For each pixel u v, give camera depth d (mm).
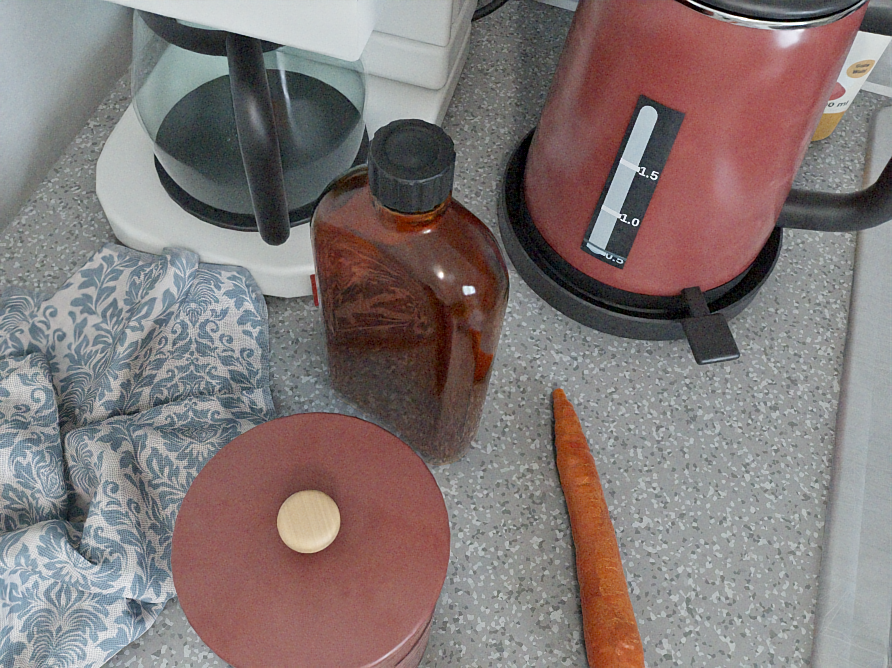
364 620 304
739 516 472
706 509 473
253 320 514
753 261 523
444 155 309
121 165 524
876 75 639
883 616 447
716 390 511
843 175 604
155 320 478
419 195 310
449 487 471
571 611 441
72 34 575
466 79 629
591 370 513
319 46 341
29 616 410
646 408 502
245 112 382
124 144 532
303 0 324
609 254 484
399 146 309
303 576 309
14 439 419
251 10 335
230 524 318
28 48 538
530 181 518
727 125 401
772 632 442
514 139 602
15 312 508
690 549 461
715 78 382
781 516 474
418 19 521
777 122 404
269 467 330
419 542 320
